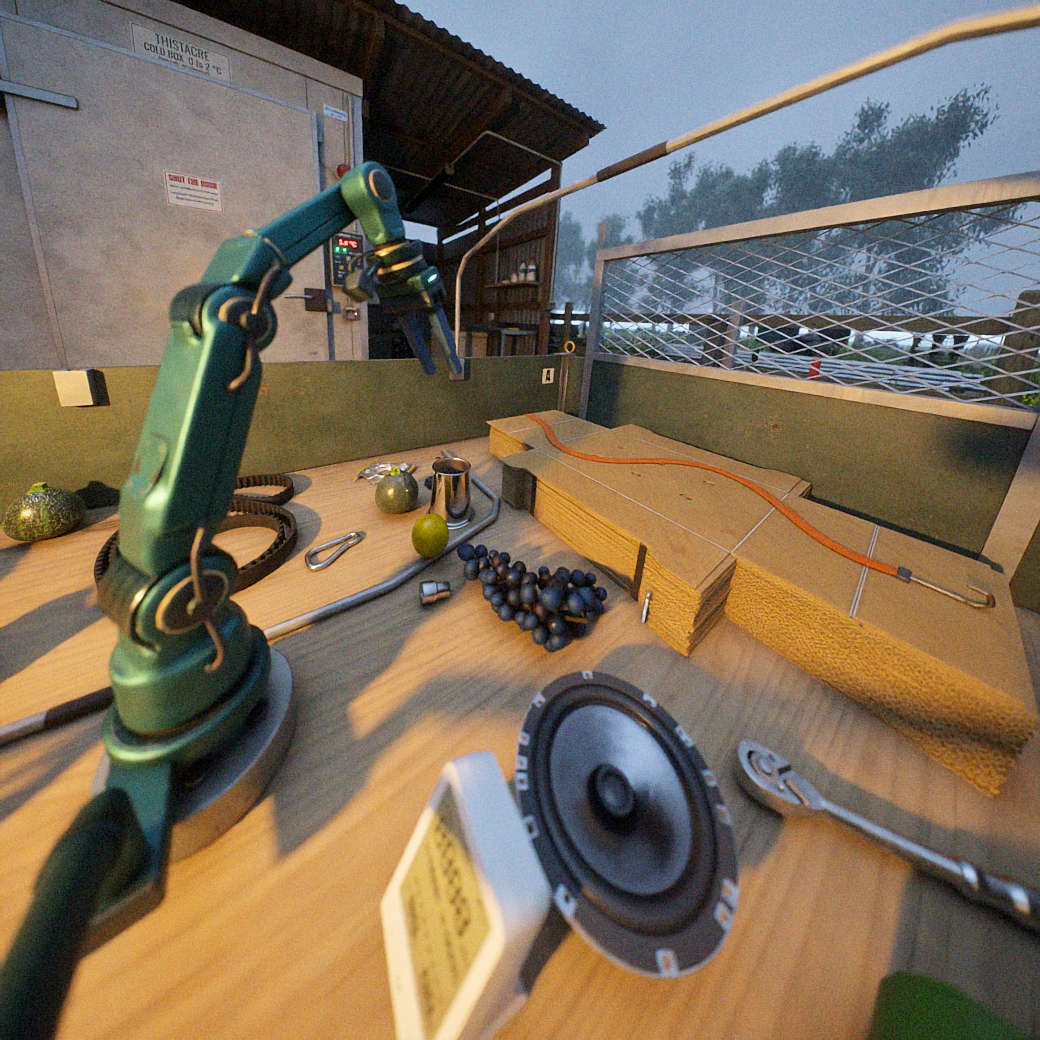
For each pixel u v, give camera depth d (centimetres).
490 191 362.4
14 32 109.7
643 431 98.9
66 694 32.9
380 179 32.4
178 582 22.8
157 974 18.3
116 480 65.5
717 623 45.7
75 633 39.4
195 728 23.8
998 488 50.3
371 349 406.0
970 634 32.9
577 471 69.8
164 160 138.0
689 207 4194.8
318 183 170.9
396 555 56.8
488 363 112.3
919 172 2537.5
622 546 51.0
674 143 41.4
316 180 170.1
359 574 52.1
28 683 33.5
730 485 66.2
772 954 19.8
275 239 27.8
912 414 58.0
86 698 31.5
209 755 25.4
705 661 40.2
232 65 149.5
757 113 33.9
